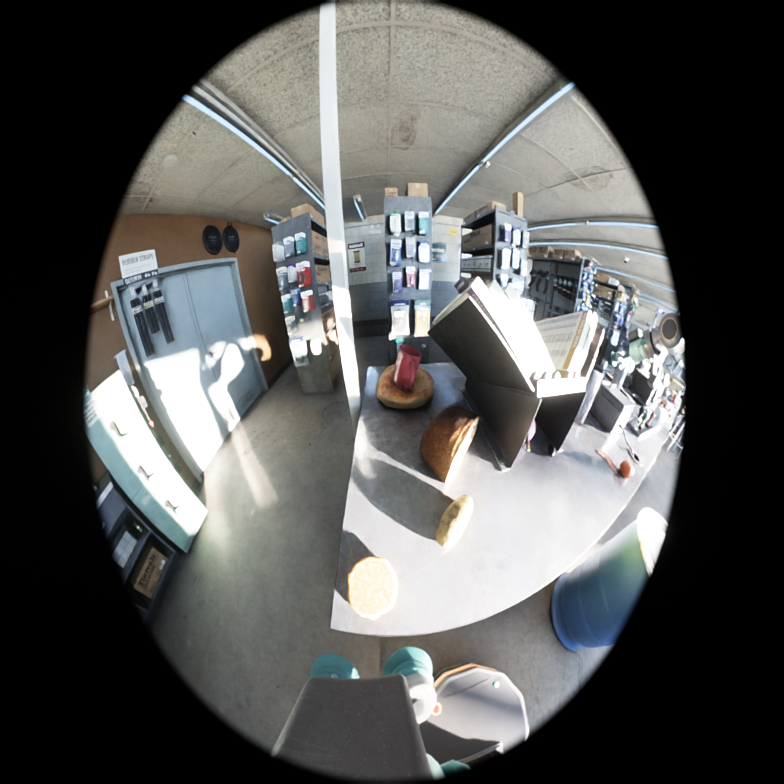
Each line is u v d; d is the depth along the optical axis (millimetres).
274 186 1313
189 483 1037
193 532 751
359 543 248
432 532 252
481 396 462
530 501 245
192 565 583
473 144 921
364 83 448
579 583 313
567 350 266
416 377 594
